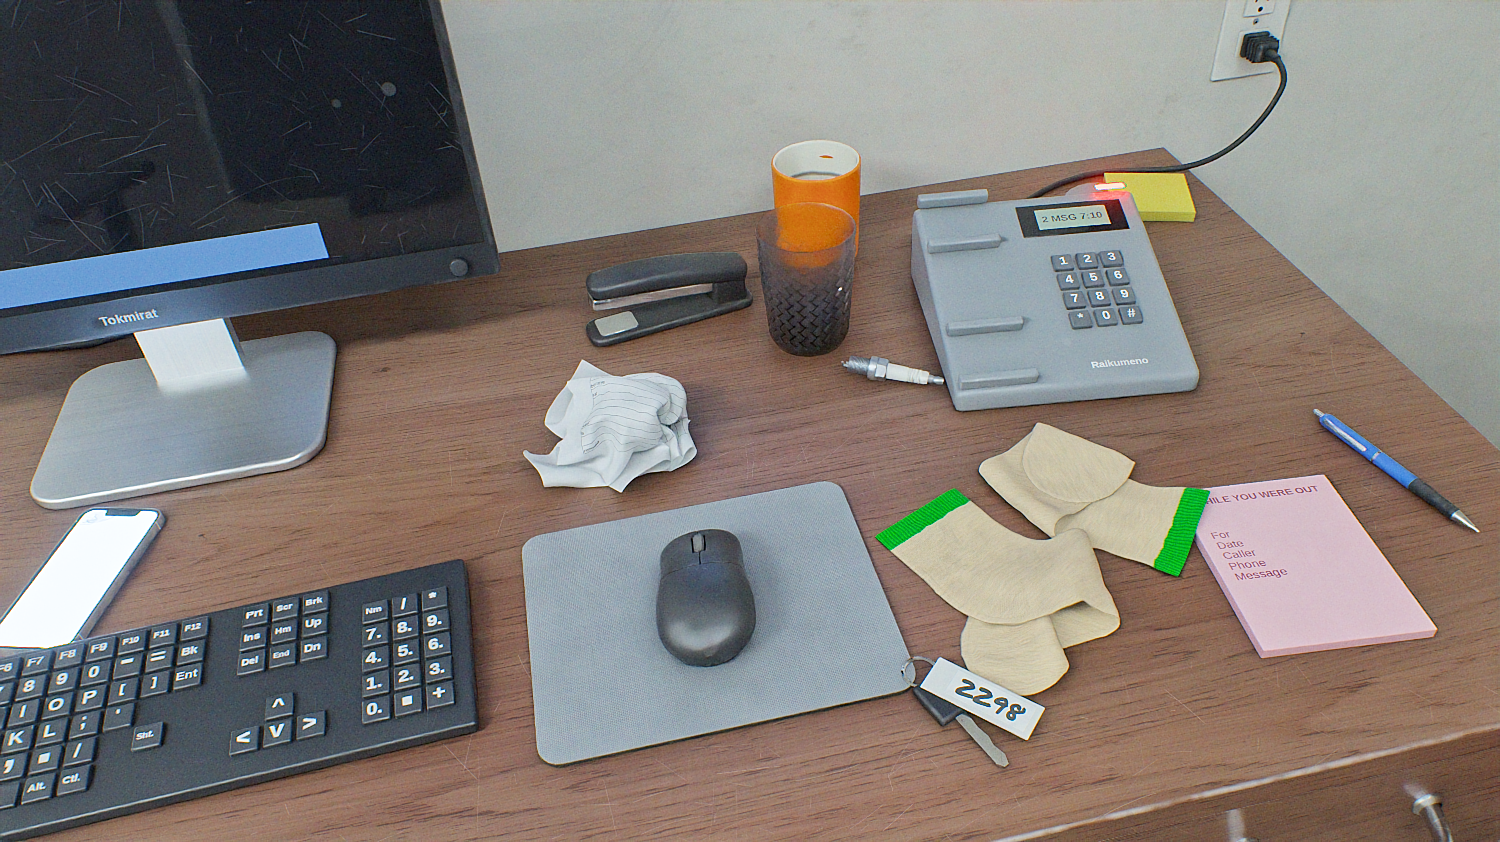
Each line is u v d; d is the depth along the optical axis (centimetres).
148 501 85.6
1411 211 133.5
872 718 67.0
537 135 105.4
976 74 110.8
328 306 104.8
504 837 62.5
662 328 98.2
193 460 87.3
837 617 72.5
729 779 64.4
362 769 66.4
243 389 93.9
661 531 79.3
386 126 79.1
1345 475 80.1
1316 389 87.4
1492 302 146.0
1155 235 105.6
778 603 73.7
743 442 86.7
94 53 72.8
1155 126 118.8
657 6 100.3
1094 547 76.1
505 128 104.4
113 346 101.9
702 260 97.4
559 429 86.6
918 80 109.9
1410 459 80.9
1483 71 123.1
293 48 75.0
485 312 102.5
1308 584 71.7
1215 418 85.5
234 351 95.3
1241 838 70.6
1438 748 64.1
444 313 102.8
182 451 88.2
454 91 78.8
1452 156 129.6
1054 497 79.1
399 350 98.8
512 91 102.4
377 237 83.6
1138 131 118.8
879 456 84.5
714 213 114.4
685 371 94.0
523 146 105.8
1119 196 97.3
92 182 77.3
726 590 69.9
